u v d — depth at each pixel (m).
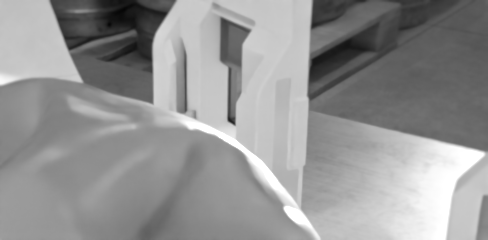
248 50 0.426
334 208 0.484
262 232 0.288
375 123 2.876
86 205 0.259
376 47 3.303
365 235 0.462
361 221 0.473
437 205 0.487
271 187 0.294
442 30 3.560
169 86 0.470
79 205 0.258
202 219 0.289
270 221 0.288
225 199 0.287
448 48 3.403
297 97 0.423
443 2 3.834
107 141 0.266
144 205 0.270
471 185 0.226
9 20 0.583
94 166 0.262
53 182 0.256
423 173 0.516
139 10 2.876
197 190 0.287
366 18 3.215
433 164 0.525
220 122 0.479
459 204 0.229
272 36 0.419
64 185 0.257
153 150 0.271
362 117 2.912
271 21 0.418
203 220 0.289
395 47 3.402
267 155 0.427
